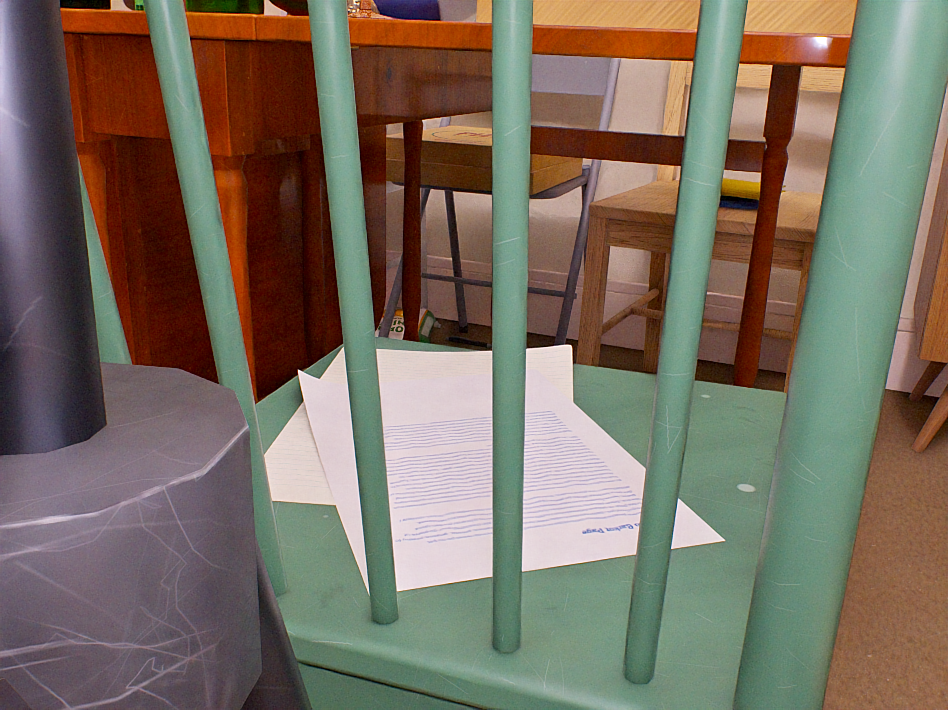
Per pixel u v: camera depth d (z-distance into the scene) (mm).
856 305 293
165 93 345
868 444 319
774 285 2159
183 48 338
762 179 1377
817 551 335
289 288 1556
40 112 152
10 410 164
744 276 2180
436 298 2509
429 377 770
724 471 619
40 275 159
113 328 415
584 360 1748
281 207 1498
